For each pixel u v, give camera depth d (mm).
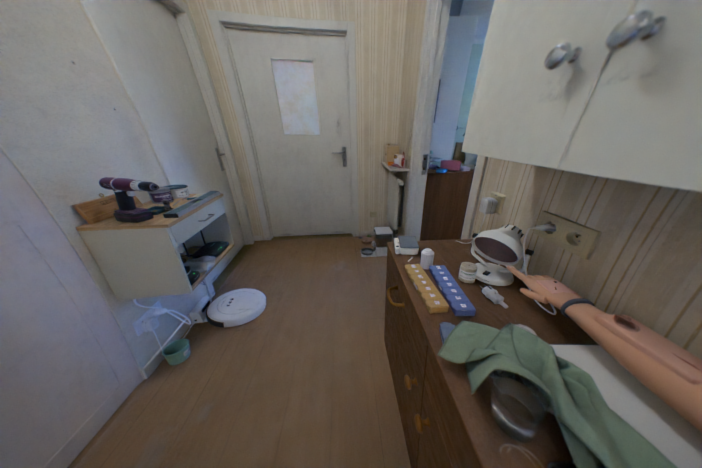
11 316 874
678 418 466
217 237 1603
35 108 957
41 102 975
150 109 1515
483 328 597
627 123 343
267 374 1314
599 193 597
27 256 902
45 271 942
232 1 1944
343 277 2075
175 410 1200
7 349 874
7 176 873
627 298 564
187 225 1172
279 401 1199
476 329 597
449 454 536
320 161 2508
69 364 1024
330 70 2195
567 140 411
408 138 2067
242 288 1962
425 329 622
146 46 1567
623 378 516
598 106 375
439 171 2103
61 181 994
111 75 1238
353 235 2842
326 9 1993
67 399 1032
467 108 4609
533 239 781
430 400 622
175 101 1734
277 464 1017
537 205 760
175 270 1136
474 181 1063
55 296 969
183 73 1864
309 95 2274
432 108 1782
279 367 1345
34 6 1023
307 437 1080
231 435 1101
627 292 563
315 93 2271
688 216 475
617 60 359
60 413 1019
